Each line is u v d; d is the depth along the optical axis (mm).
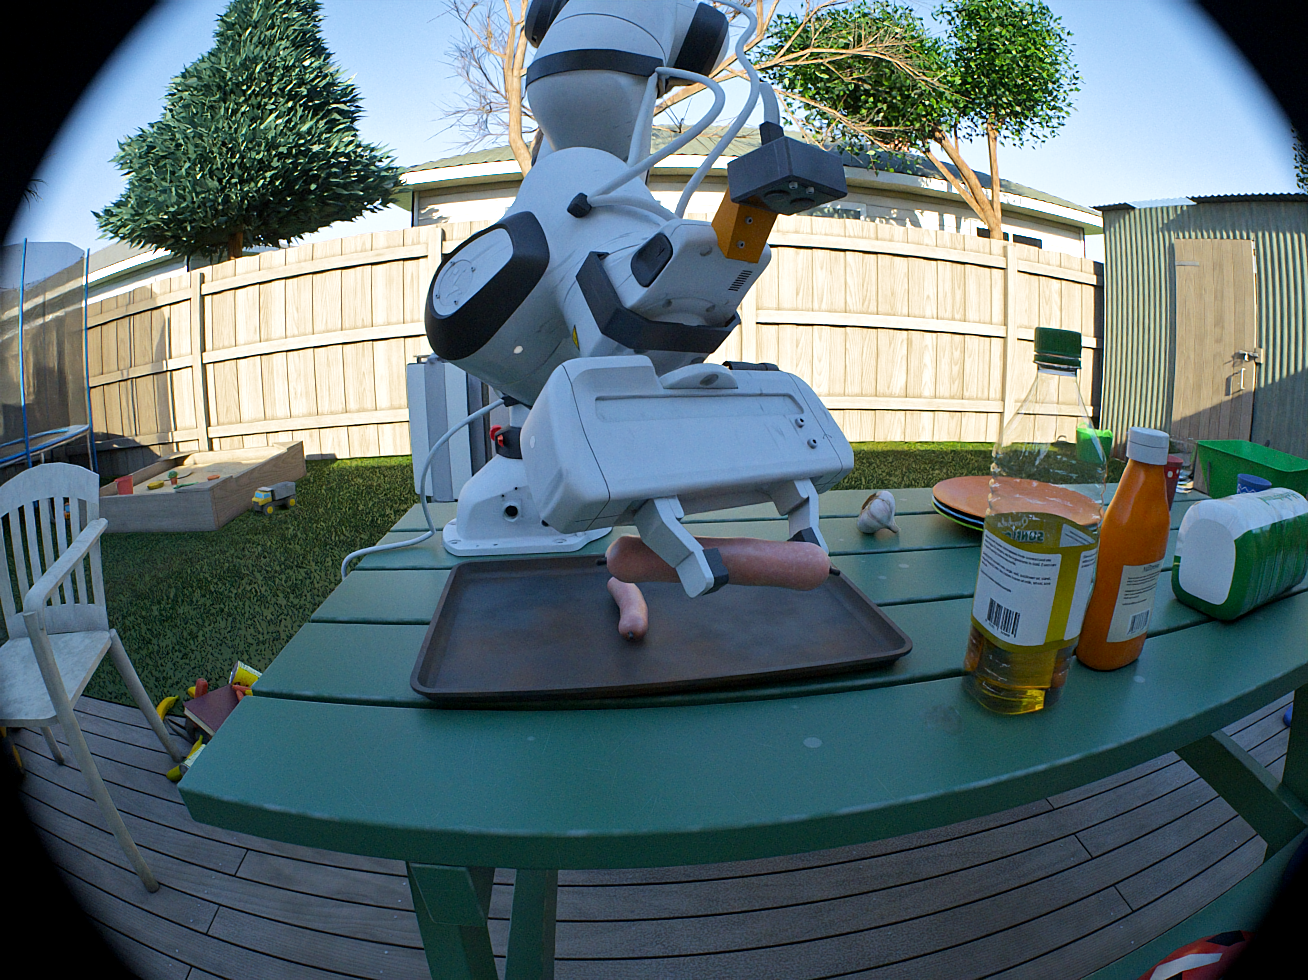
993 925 913
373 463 4745
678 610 634
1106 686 450
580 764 406
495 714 459
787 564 334
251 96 4779
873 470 4388
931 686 485
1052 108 5818
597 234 378
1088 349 5196
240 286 4389
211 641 1919
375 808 344
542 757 411
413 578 707
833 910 1023
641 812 361
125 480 3199
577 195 372
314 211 6154
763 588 682
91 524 1038
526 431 326
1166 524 442
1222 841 905
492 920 993
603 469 301
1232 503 520
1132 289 4443
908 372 5114
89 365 4303
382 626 588
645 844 348
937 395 5187
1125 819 1095
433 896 351
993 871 1053
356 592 663
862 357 5063
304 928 879
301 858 1056
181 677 1642
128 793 1069
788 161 267
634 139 430
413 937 919
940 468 4426
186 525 3110
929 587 674
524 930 587
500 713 460
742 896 1077
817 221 4730
